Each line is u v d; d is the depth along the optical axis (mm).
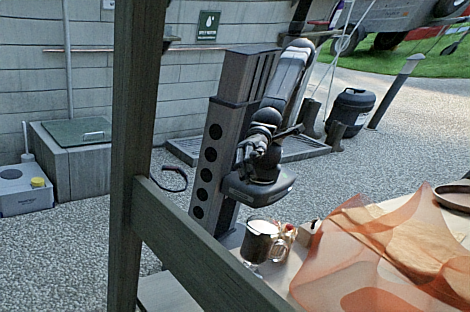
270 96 954
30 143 2643
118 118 529
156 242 553
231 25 2889
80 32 2382
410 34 9184
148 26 450
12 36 2218
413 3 6781
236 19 2881
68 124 2490
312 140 3476
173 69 2859
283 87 970
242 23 2930
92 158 2269
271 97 952
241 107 1275
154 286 795
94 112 2744
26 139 2502
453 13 7246
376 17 7151
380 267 912
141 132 533
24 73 2361
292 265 892
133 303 771
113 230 658
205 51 2905
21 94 2424
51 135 2317
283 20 3106
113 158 580
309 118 3532
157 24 454
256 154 765
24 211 2208
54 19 2287
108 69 2610
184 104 3096
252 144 806
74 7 2290
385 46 8085
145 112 517
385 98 3857
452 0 6781
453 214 1149
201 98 3147
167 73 2854
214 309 456
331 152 3422
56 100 2556
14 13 2164
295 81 991
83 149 2213
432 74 5997
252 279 390
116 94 516
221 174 1419
